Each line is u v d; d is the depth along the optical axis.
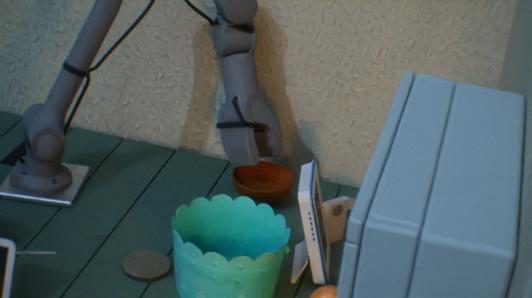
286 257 1.715
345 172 2.011
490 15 1.801
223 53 1.833
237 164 1.854
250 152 1.815
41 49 2.054
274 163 1.908
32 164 1.785
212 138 2.049
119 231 1.727
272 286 1.560
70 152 1.963
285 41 1.918
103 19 1.709
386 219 0.697
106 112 2.083
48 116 1.749
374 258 0.698
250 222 1.652
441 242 0.681
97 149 1.988
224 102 2.007
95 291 1.561
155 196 1.849
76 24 2.009
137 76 2.028
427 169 0.770
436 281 0.694
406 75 0.940
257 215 1.642
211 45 1.959
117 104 2.068
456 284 0.691
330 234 1.760
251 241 1.663
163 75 2.013
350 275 0.709
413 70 1.882
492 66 1.842
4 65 2.093
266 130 1.858
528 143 0.800
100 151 1.982
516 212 0.726
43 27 2.030
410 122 0.845
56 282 1.569
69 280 1.579
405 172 0.761
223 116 1.858
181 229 1.605
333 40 1.894
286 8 1.888
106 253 1.661
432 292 0.699
